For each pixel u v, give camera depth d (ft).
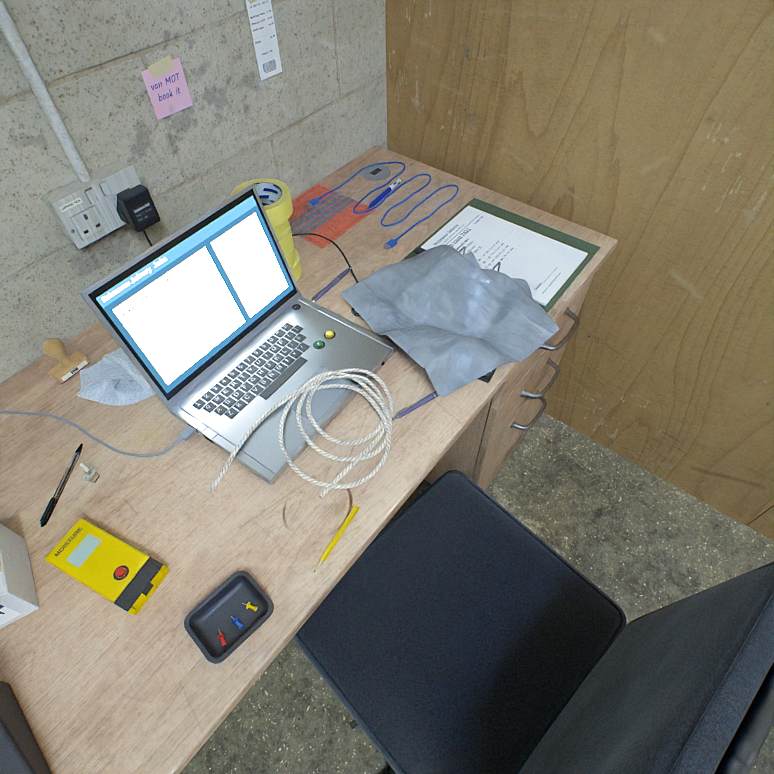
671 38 2.913
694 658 1.776
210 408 2.747
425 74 4.017
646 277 3.932
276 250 3.028
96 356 3.071
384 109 4.443
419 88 4.128
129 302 2.440
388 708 2.732
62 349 2.842
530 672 2.812
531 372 3.911
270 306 3.100
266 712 4.024
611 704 2.139
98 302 2.332
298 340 3.043
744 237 3.327
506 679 2.800
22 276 2.774
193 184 3.324
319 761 3.831
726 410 4.235
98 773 1.849
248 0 2.999
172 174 3.174
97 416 2.804
